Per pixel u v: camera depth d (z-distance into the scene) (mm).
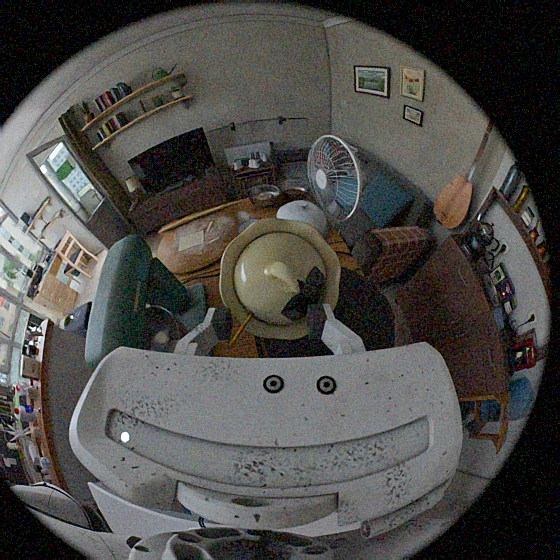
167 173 1567
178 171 1590
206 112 1090
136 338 255
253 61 516
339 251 558
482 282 305
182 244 701
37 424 360
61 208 1318
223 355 492
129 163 1256
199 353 94
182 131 1241
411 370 50
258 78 743
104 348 200
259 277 108
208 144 1487
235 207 787
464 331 440
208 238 687
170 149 1302
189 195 1769
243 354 484
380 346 341
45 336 679
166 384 66
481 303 308
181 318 527
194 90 789
